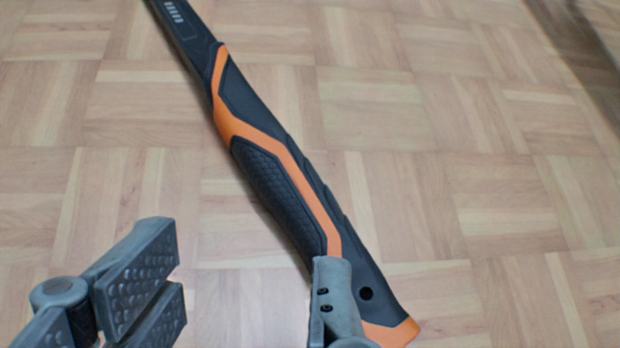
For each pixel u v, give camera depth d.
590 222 0.272
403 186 0.264
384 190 0.260
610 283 0.247
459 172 0.277
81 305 0.096
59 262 0.203
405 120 0.296
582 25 0.427
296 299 0.214
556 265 0.249
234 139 0.235
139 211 0.227
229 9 0.336
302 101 0.290
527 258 0.248
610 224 0.274
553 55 0.379
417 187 0.265
